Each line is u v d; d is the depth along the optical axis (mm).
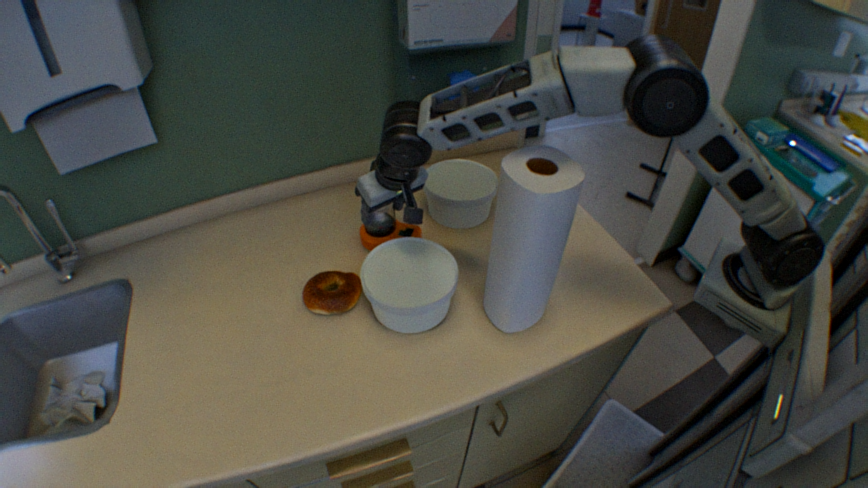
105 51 479
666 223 1799
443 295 607
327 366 603
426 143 525
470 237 815
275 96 761
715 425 703
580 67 399
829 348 430
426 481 881
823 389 389
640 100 393
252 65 699
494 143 1045
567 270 747
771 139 1269
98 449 465
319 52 737
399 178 601
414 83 862
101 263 763
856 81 1636
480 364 606
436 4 688
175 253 787
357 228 838
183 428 511
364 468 588
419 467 776
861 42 1503
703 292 607
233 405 546
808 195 1120
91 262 765
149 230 812
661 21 2568
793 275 498
